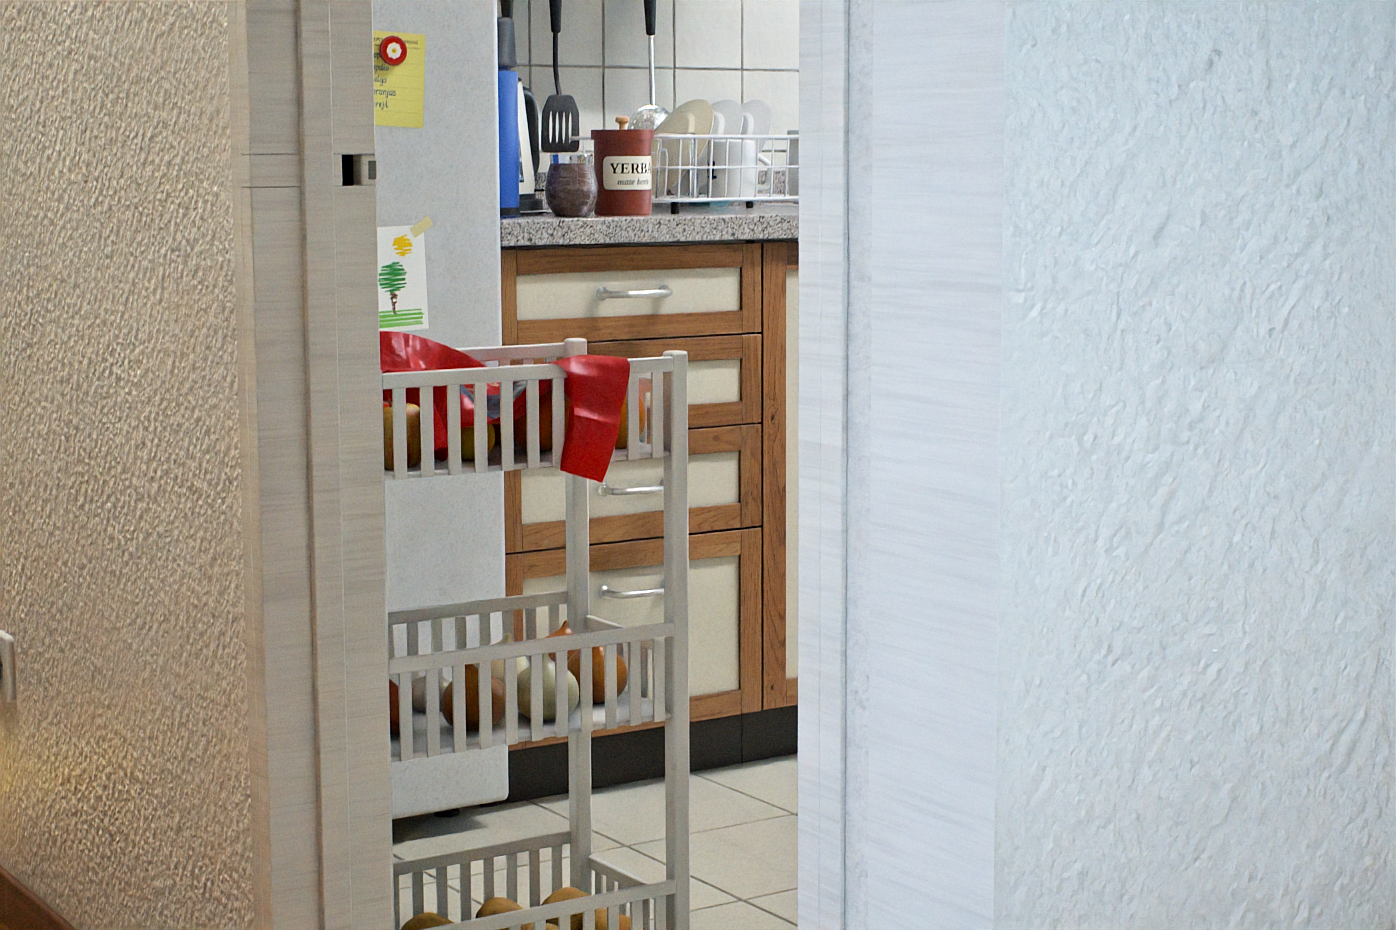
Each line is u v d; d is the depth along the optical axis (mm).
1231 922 1474
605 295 3527
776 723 3886
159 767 2540
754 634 3767
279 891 2288
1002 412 1324
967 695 1367
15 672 2964
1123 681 1399
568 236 3476
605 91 4197
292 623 2265
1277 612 1466
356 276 2262
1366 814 1533
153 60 2394
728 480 3714
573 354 2740
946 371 1360
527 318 3484
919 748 1409
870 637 1442
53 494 2779
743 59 4351
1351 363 1478
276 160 2204
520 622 3526
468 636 3423
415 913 2725
